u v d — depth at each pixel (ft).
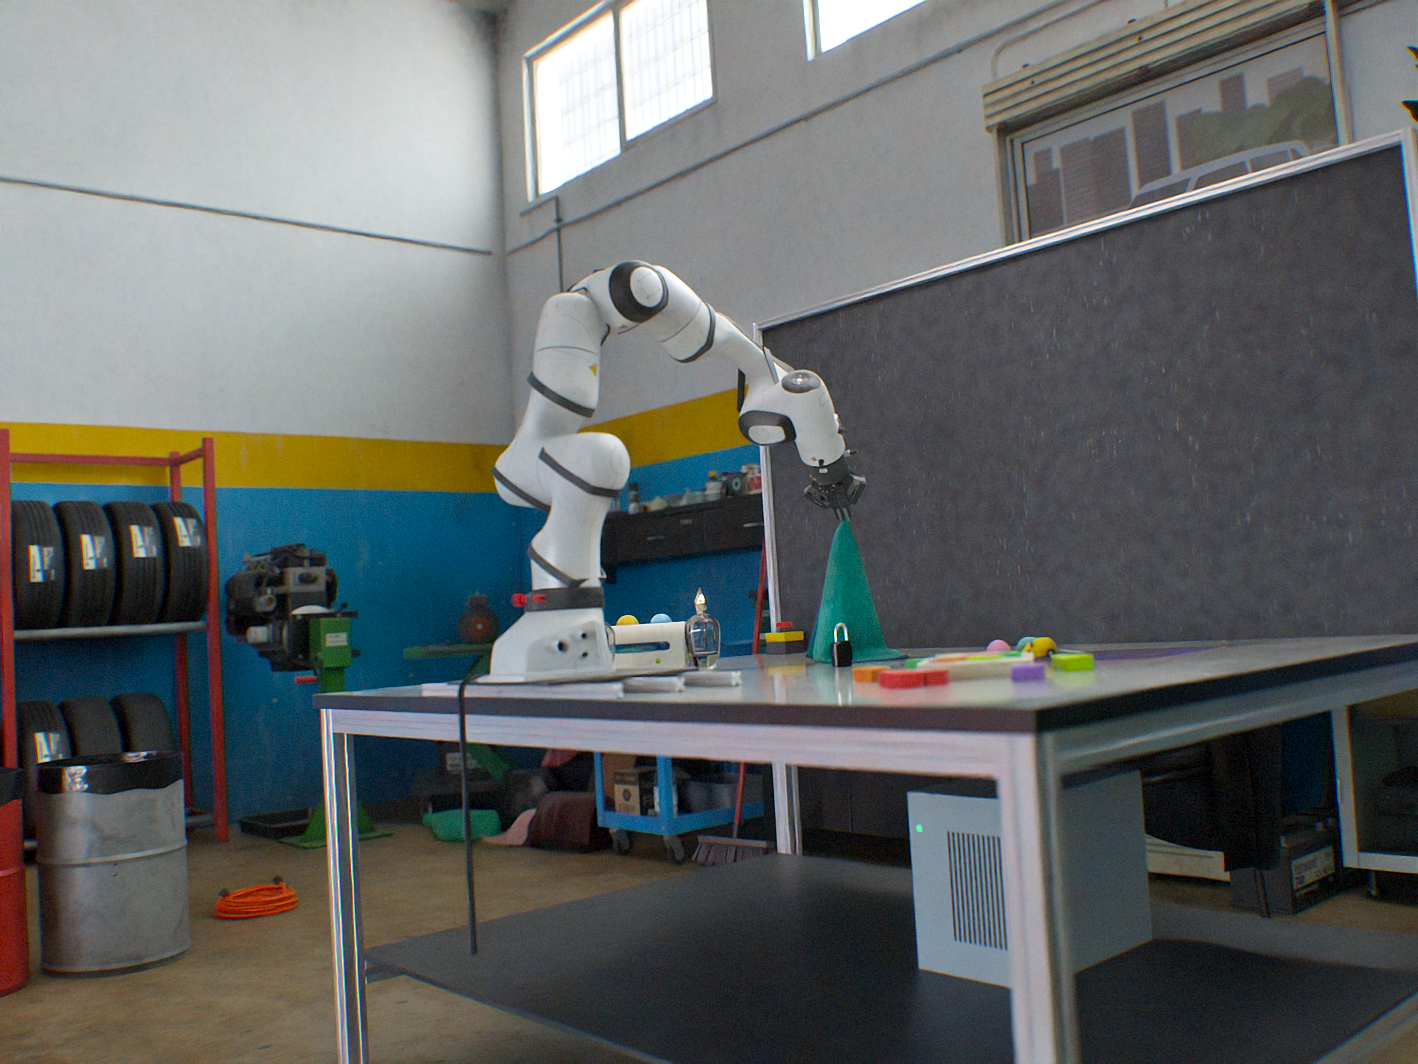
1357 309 7.353
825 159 17.585
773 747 5.095
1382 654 6.059
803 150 17.908
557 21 22.545
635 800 14.824
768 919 8.357
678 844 14.291
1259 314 7.793
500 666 6.500
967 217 15.751
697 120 19.645
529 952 7.869
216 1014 9.490
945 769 4.410
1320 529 7.504
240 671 19.835
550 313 6.885
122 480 18.925
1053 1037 4.086
